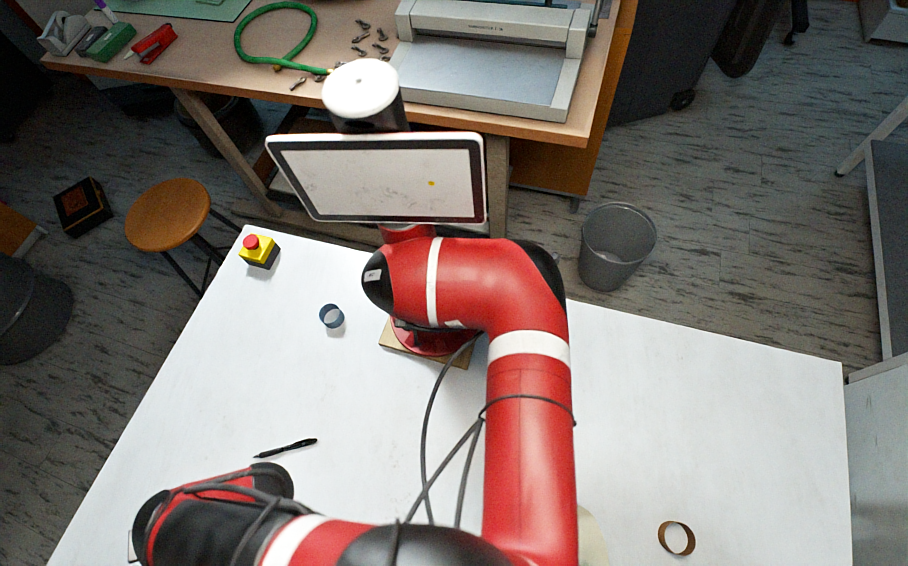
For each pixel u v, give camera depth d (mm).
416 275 593
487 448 484
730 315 1714
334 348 986
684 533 750
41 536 1629
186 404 965
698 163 2063
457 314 599
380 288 615
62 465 1747
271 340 1013
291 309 1045
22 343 1919
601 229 1780
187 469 899
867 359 1580
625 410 854
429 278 589
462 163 492
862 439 1224
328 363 971
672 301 1769
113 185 2462
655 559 738
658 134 2171
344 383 946
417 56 1099
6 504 1699
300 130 1822
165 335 1971
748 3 1823
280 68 1214
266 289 1079
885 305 1454
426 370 938
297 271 1092
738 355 876
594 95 1040
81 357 1969
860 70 2212
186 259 2156
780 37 2385
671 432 826
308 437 901
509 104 1001
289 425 917
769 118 2137
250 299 1071
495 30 1036
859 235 1803
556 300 564
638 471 803
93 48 1333
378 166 512
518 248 600
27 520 1662
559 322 547
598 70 1077
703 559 730
